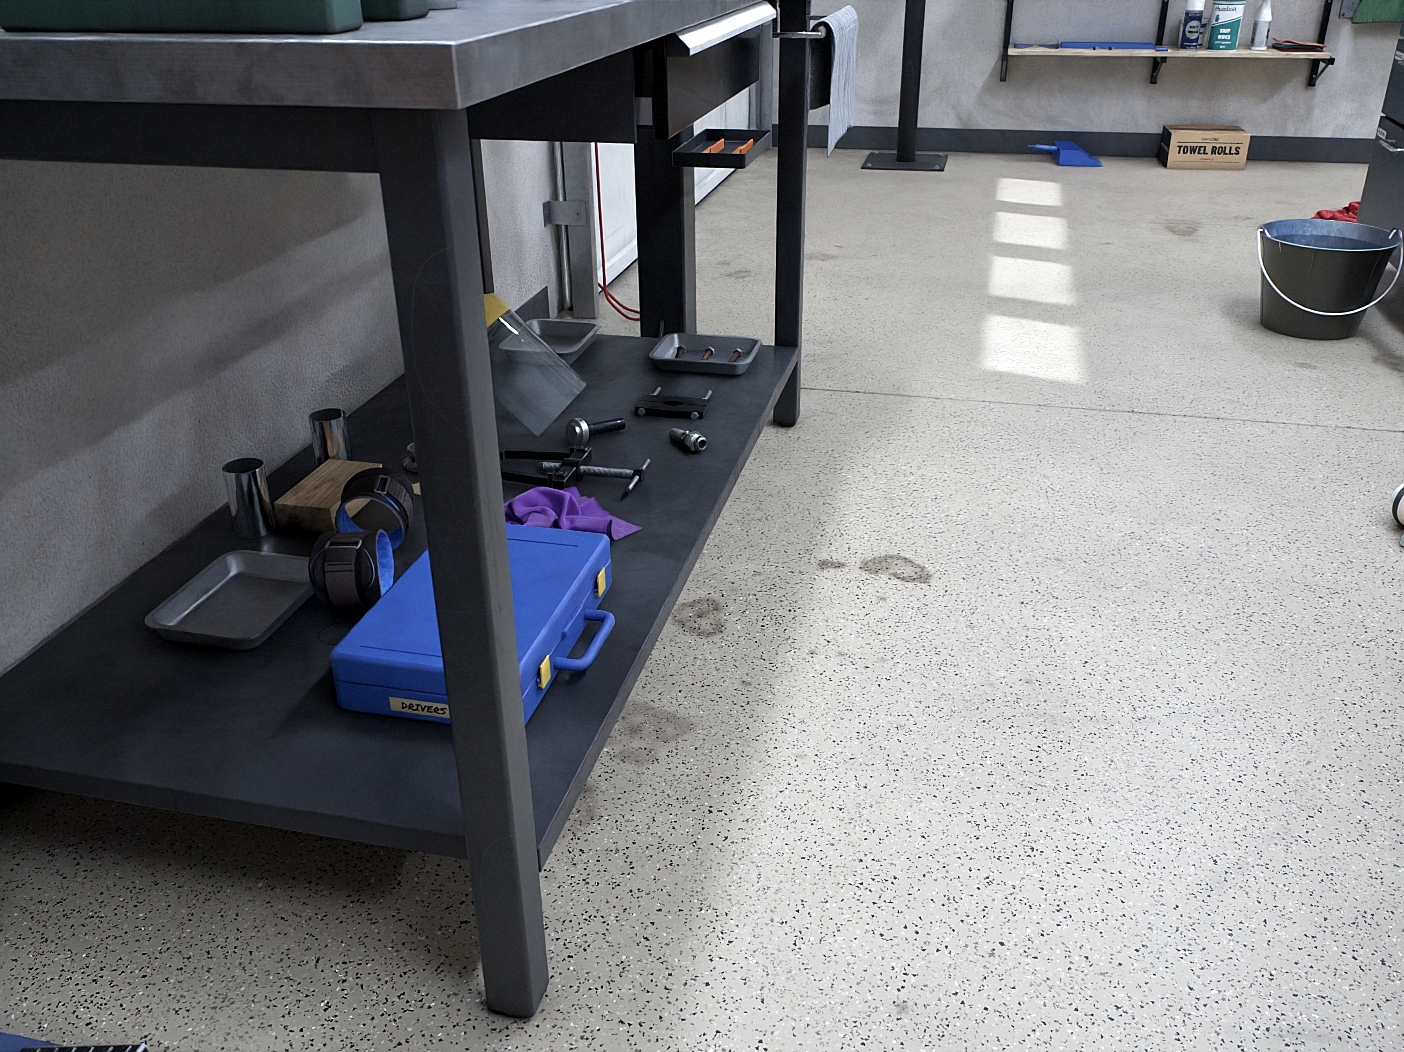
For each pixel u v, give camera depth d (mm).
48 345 1487
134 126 856
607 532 1684
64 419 1525
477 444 903
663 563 1632
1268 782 1485
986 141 5282
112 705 1354
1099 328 3084
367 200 2207
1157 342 2979
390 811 1188
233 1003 1204
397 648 1311
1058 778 1497
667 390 2220
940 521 2127
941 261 3687
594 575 1496
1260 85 4939
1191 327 3081
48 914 1315
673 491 1834
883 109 5328
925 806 1454
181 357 1736
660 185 2594
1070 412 2576
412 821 1174
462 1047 1153
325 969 1241
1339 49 4817
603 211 3440
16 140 884
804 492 2240
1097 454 2377
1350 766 1510
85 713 1341
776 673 1711
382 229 2272
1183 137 4865
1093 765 1519
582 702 1347
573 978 1226
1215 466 2319
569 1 1053
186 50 778
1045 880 1341
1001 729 1587
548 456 1920
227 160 850
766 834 1413
